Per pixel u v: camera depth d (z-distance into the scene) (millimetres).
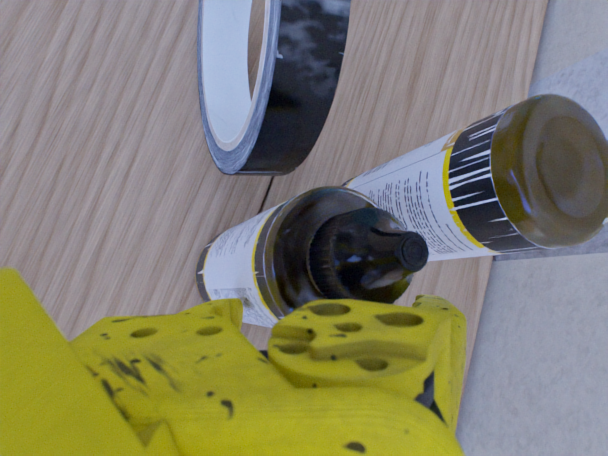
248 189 216
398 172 152
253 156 147
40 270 176
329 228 105
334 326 56
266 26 127
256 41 227
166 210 199
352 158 243
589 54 290
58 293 177
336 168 238
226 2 196
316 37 124
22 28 183
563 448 208
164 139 202
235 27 203
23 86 181
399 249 90
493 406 249
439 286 258
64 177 183
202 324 57
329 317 58
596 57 284
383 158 252
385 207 156
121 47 198
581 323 224
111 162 191
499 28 306
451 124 277
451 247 140
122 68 198
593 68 283
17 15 183
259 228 124
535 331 245
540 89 318
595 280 226
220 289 157
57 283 178
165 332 55
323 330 54
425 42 276
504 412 242
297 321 57
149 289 192
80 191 185
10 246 172
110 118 193
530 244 118
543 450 215
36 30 185
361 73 252
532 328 247
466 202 123
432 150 140
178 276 197
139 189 195
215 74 202
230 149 166
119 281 187
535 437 221
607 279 221
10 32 181
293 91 130
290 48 122
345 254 98
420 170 140
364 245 97
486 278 274
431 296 123
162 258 195
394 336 51
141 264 192
